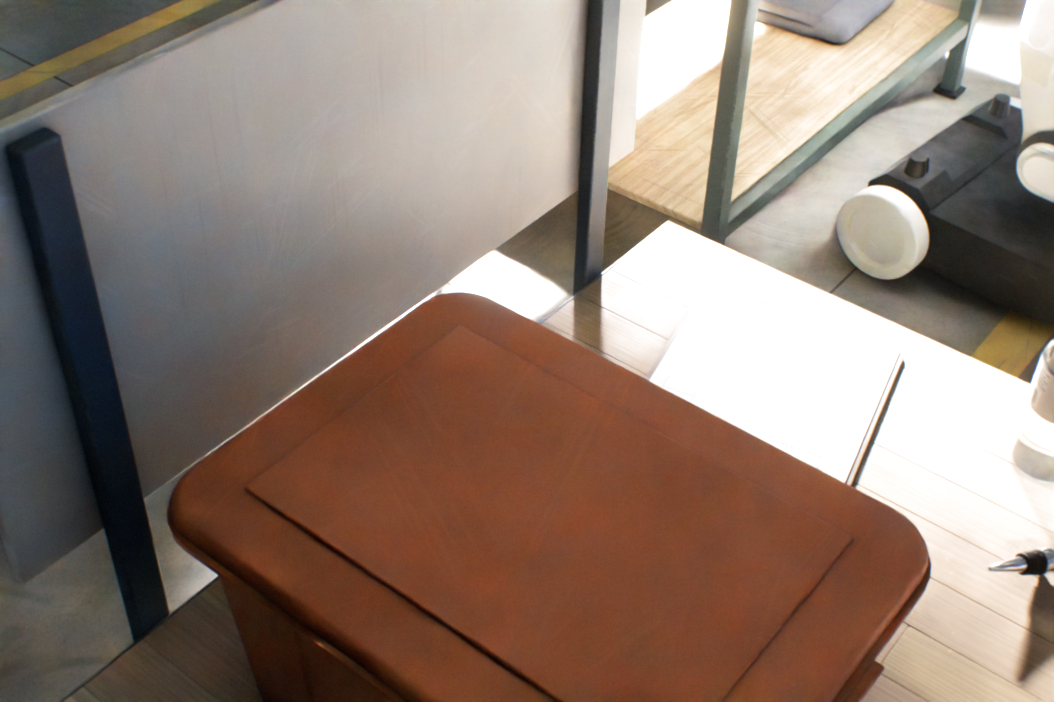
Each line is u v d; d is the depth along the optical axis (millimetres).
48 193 869
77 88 882
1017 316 2864
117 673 1104
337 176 1120
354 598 876
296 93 1039
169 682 1098
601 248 1507
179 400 1081
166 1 3881
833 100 3114
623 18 1374
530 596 875
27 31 3729
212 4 3873
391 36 1100
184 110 956
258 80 1001
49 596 2251
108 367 977
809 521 929
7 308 905
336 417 1004
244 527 921
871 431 1331
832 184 3232
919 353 1428
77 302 927
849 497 953
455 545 907
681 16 3415
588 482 953
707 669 835
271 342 1143
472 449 976
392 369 1046
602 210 1472
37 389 956
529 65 1275
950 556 1216
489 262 2972
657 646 847
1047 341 2804
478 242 1334
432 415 1002
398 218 1212
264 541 912
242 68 983
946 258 2870
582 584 884
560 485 951
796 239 3059
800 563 901
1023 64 2722
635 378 1044
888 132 3416
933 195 2859
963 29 3406
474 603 870
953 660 1130
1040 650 1139
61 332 933
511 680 831
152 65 916
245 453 974
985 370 1410
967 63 3696
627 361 1410
